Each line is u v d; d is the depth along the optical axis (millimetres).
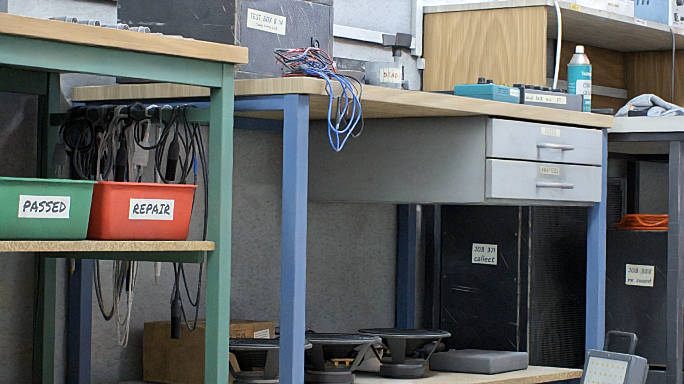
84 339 3436
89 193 2848
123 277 3255
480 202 3657
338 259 4184
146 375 3555
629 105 4168
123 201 2919
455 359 3905
